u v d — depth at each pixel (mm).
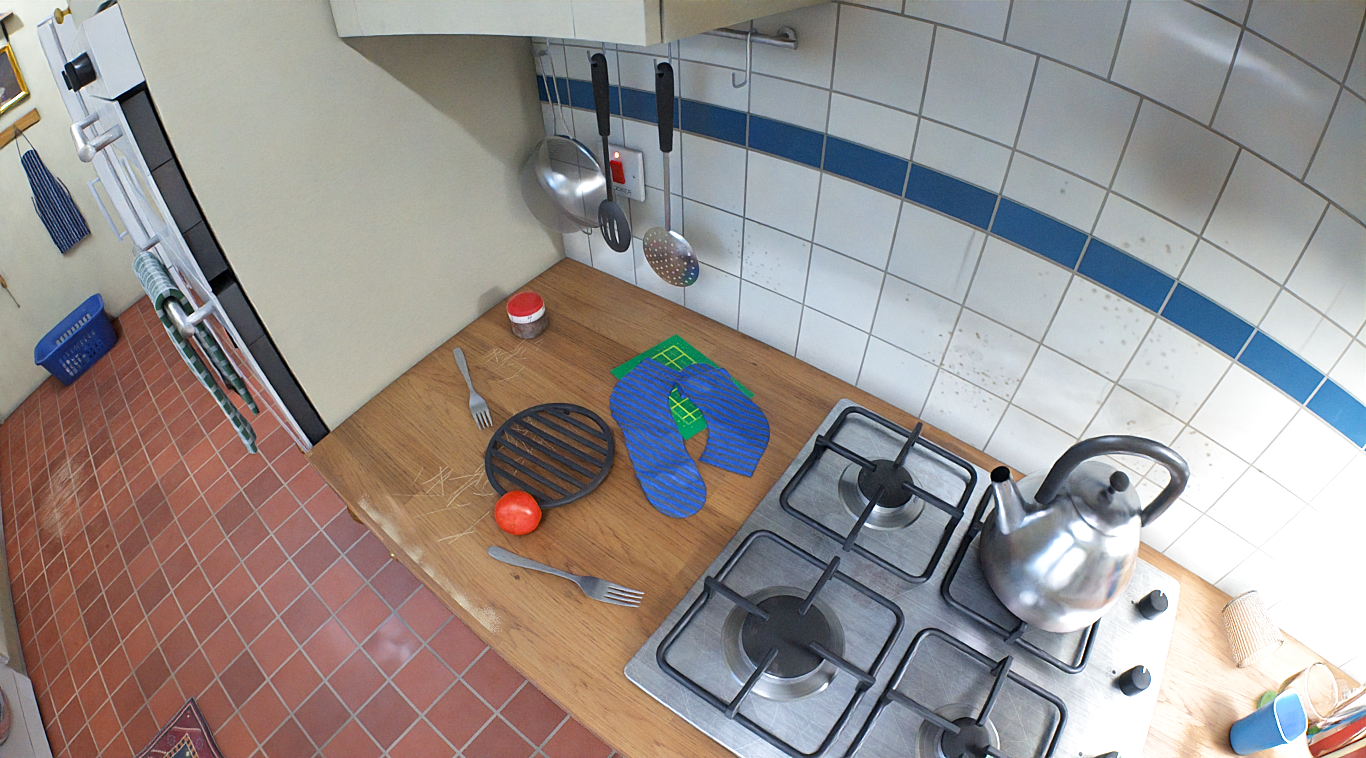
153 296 683
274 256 655
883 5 485
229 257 601
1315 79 241
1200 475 561
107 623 1525
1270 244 364
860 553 686
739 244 845
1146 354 537
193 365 761
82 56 365
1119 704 541
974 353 706
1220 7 270
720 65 654
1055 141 470
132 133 429
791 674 588
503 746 1375
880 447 803
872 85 559
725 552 711
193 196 544
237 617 1584
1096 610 527
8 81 1488
